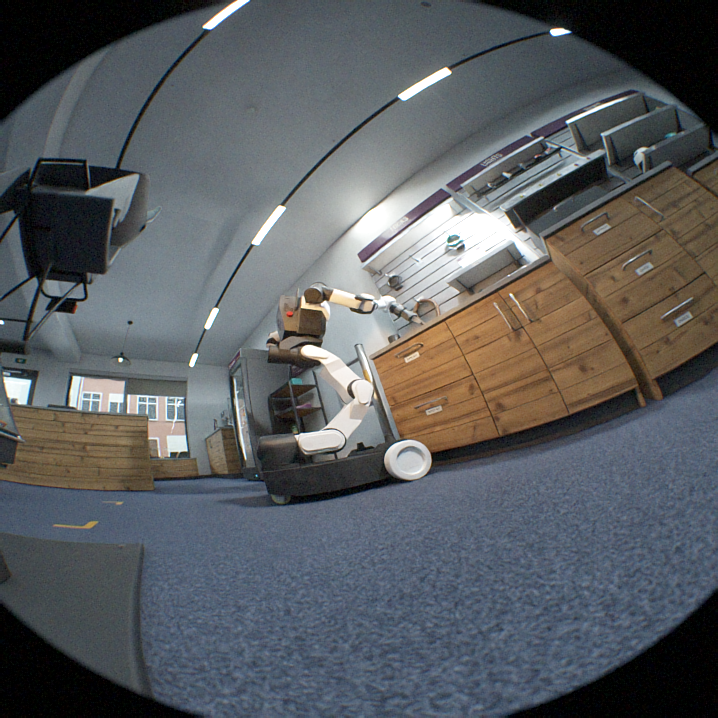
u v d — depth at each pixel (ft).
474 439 3.122
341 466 2.892
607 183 2.044
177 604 0.354
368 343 6.866
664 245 1.128
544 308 2.593
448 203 4.535
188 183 4.684
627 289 1.673
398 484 2.861
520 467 1.840
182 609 0.329
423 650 0.179
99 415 4.830
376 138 4.578
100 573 0.333
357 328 7.268
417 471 2.991
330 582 0.656
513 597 0.303
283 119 3.476
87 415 4.549
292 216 7.202
